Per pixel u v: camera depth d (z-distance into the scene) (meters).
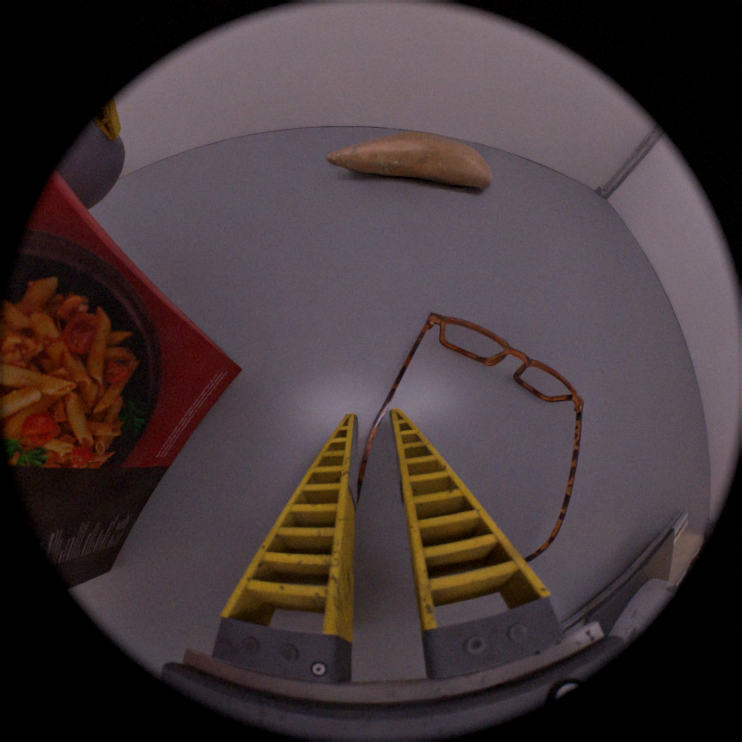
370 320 0.169
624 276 0.250
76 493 0.054
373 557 0.124
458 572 0.061
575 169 0.318
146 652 0.064
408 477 0.084
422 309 0.177
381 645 0.103
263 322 0.160
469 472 0.146
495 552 0.055
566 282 0.213
